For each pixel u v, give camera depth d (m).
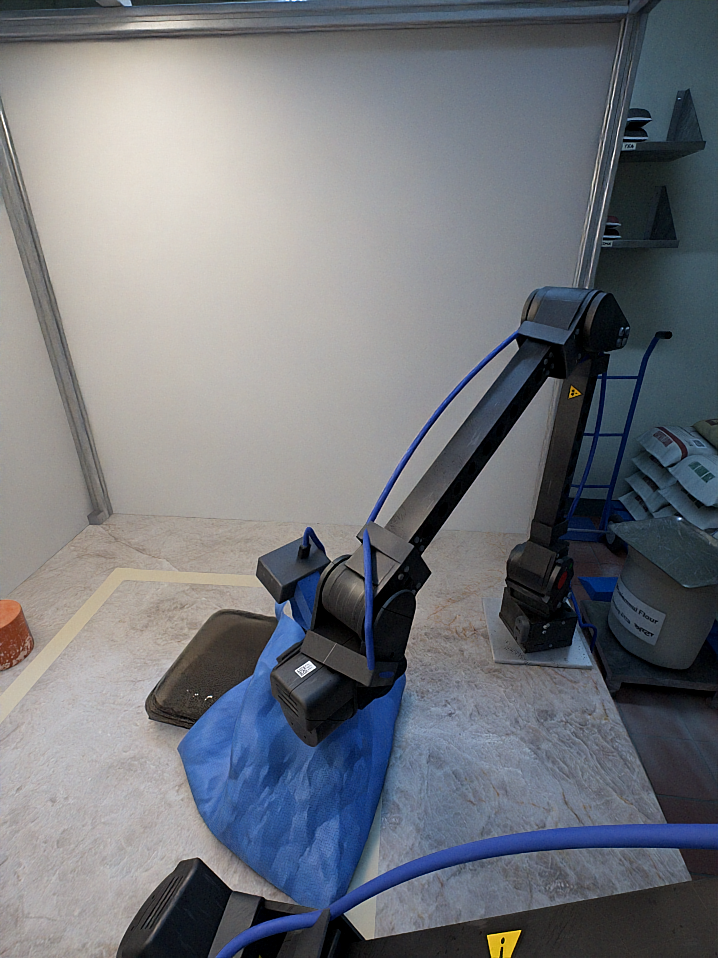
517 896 0.509
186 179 0.880
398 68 0.782
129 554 1.070
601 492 2.827
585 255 0.852
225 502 1.187
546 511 0.710
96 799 0.597
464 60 0.770
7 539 0.937
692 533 1.743
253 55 0.791
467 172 0.837
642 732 1.610
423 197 0.860
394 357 0.991
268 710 0.578
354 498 1.150
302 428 1.080
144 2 2.079
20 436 0.959
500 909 0.499
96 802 0.593
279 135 0.837
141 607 0.913
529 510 1.123
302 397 1.048
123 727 0.686
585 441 2.702
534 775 0.625
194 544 1.106
